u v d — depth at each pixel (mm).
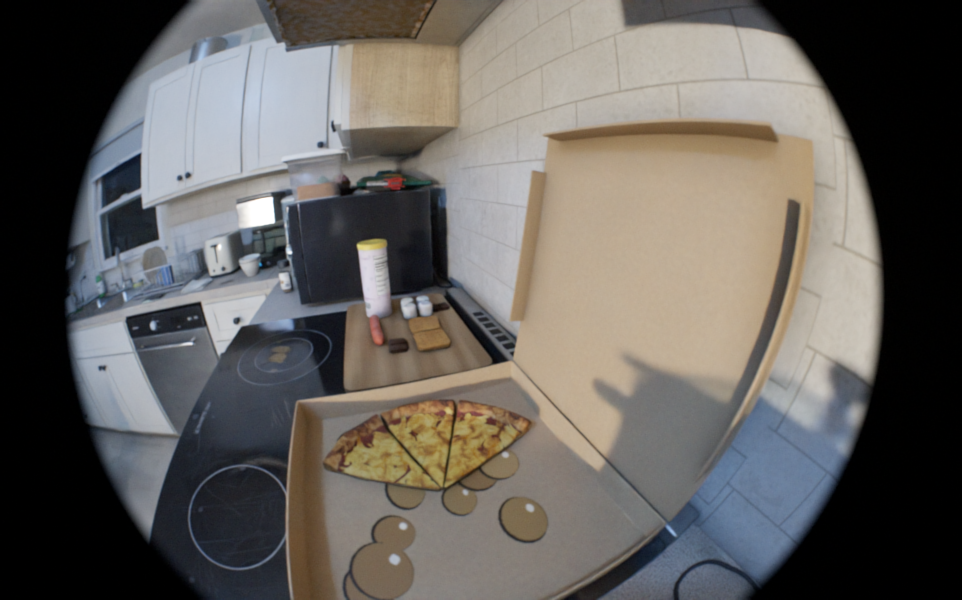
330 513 235
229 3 554
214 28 689
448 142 783
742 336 150
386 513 248
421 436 350
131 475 584
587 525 228
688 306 197
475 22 469
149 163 748
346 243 733
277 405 390
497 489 284
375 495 268
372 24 442
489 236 620
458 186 755
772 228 124
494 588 172
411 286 841
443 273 1006
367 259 609
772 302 128
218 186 1147
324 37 448
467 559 202
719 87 140
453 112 673
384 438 342
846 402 67
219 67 761
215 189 1215
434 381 420
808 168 86
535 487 283
